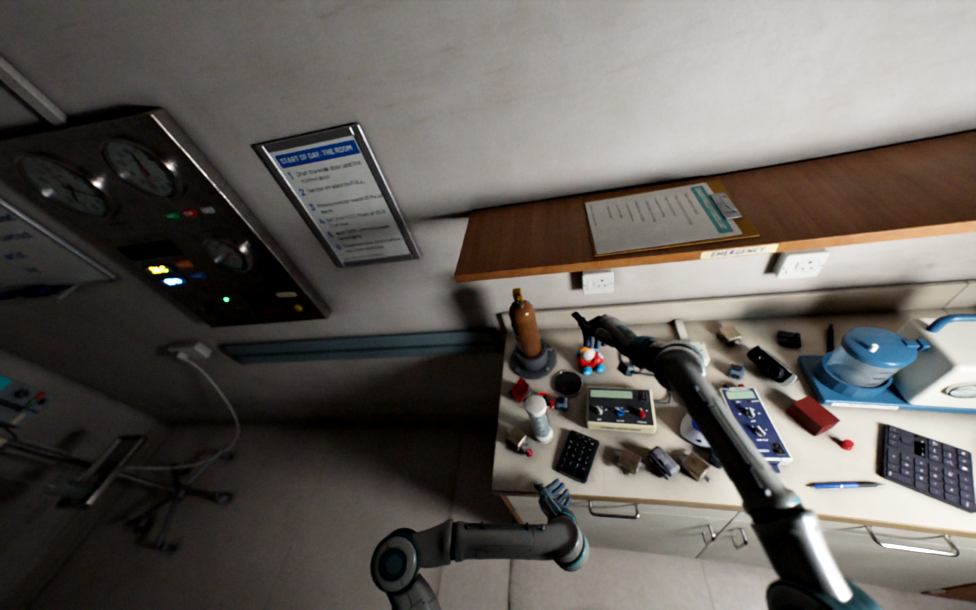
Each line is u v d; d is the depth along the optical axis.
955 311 1.087
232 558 1.967
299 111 0.892
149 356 1.951
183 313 1.613
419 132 0.895
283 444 2.383
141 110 0.944
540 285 1.238
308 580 1.803
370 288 1.349
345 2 0.725
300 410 2.286
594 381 1.186
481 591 1.607
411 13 0.724
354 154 0.952
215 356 1.878
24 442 1.671
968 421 0.906
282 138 0.949
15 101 0.975
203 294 1.415
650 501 0.931
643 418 1.018
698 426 0.570
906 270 1.040
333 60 0.801
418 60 0.781
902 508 0.823
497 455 1.093
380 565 0.672
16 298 1.550
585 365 1.204
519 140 0.882
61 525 2.207
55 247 1.360
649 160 0.883
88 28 0.827
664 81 0.760
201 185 1.033
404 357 1.679
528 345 1.176
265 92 0.869
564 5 0.689
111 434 2.413
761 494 0.488
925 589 1.240
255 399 2.235
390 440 2.219
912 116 0.773
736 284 1.138
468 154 0.923
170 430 2.705
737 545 1.119
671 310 1.226
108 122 0.931
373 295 1.376
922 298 1.080
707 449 0.973
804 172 0.815
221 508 2.179
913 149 0.782
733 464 0.522
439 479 1.985
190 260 1.276
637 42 0.717
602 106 0.806
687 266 1.107
